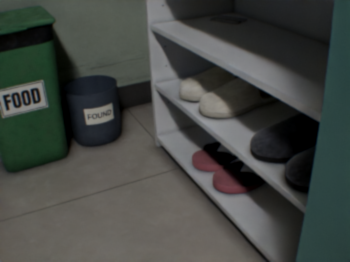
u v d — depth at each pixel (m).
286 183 0.761
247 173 1.036
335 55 0.374
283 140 0.811
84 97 1.279
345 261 0.431
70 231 1.000
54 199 1.120
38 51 1.102
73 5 1.368
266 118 1.006
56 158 1.294
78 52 1.453
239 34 1.018
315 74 0.750
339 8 0.352
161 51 1.207
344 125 0.387
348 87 0.369
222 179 1.061
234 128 0.966
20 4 1.282
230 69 0.813
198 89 1.092
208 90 1.096
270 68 0.785
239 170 1.042
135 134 1.445
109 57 1.519
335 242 0.441
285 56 0.850
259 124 0.979
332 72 0.383
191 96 1.100
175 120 1.343
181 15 1.184
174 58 1.238
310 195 0.465
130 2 1.459
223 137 0.929
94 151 1.350
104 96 1.303
